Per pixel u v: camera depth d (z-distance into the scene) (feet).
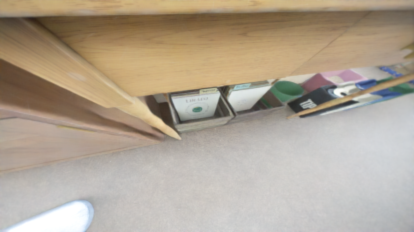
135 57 0.297
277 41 0.343
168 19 0.229
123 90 0.420
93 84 0.327
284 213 1.776
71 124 0.551
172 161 2.157
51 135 0.625
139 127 1.283
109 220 1.655
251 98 2.343
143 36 0.251
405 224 1.755
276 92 2.275
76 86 0.321
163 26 0.240
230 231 1.637
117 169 2.043
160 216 1.701
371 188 2.021
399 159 2.347
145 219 1.676
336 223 1.731
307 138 2.546
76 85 0.318
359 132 2.689
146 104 1.826
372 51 0.514
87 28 0.216
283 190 1.953
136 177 1.982
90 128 0.654
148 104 1.940
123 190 1.868
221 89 2.332
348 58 0.531
